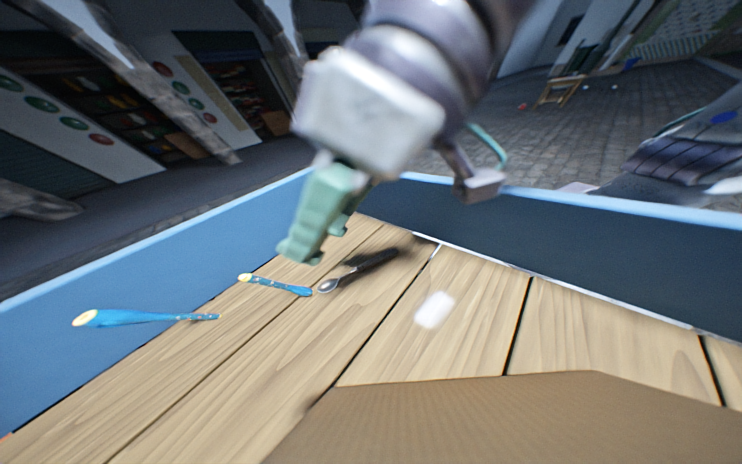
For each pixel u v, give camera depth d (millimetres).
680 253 125
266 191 265
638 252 140
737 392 137
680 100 2180
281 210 303
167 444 167
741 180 179
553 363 167
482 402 120
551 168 1415
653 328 175
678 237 118
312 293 269
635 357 161
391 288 256
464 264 267
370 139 53
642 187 210
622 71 4728
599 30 5229
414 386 159
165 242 205
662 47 4630
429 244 311
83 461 167
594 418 94
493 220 199
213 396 190
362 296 253
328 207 69
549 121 2379
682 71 3478
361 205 376
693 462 66
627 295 181
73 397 212
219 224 240
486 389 139
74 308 178
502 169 1535
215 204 1985
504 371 172
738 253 108
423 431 97
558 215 152
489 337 191
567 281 214
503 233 207
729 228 101
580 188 325
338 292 265
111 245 1619
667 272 141
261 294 285
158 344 247
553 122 2309
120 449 171
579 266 185
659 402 103
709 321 155
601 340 174
